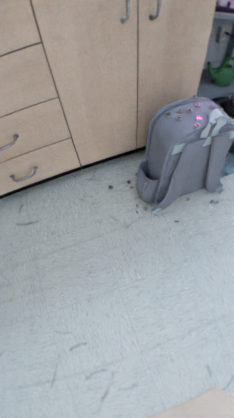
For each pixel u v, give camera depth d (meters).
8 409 0.548
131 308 0.723
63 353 0.657
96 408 0.561
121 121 0.782
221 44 1.128
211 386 0.569
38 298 0.755
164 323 0.690
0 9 0.326
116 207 0.927
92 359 0.645
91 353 0.655
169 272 0.777
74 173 1.037
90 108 0.683
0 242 0.877
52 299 0.752
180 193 0.874
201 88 1.132
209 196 0.926
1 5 0.319
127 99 0.702
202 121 0.571
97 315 0.718
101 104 0.684
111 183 0.992
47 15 0.386
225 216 0.873
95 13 0.420
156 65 0.615
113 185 0.986
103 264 0.808
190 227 0.860
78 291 0.763
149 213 0.903
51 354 0.656
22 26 0.386
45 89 0.563
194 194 0.936
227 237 0.826
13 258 0.838
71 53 0.498
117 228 0.878
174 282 0.757
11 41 0.407
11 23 0.368
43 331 0.696
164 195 0.845
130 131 0.846
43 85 0.550
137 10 0.444
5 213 0.949
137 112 0.772
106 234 0.868
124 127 0.815
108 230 0.876
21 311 0.733
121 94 0.675
